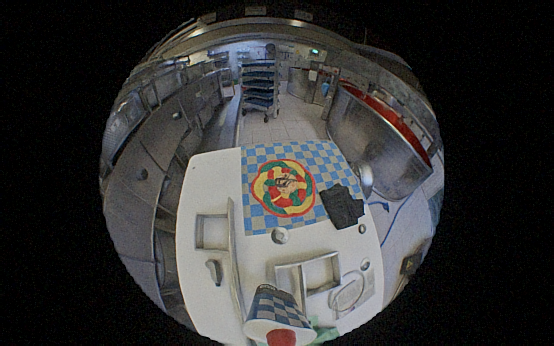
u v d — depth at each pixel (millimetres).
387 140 797
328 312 119
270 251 240
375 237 235
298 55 3418
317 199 319
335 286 151
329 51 3008
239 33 1627
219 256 222
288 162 387
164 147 654
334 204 303
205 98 1436
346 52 822
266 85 1491
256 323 50
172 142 766
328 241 250
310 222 281
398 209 1038
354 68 974
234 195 322
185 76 798
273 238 255
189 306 102
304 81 2462
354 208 292
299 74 2407
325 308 131
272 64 1237
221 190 329
